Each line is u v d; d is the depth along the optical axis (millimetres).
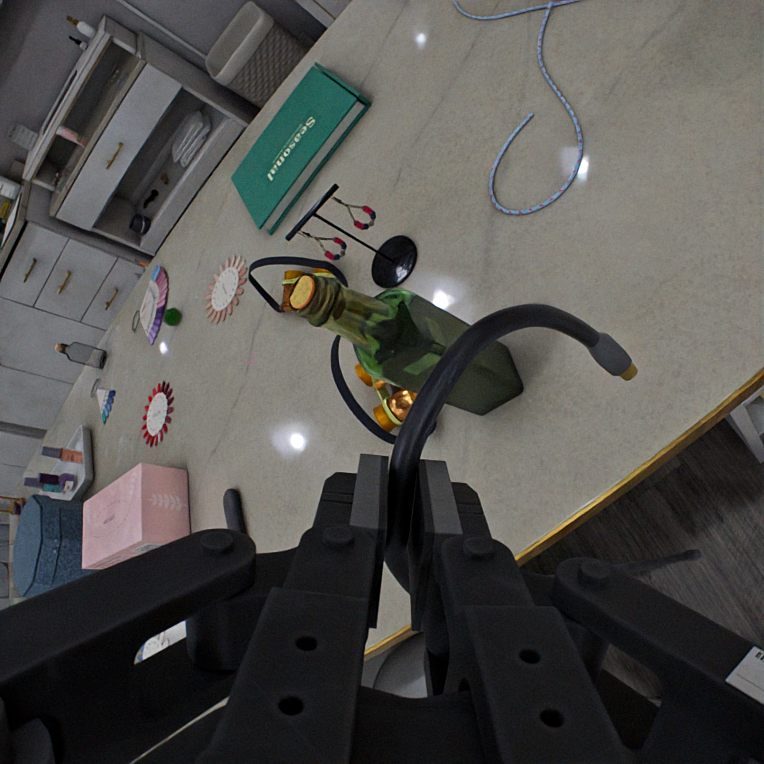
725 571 919
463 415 455
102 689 58
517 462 412
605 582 79
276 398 623
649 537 1029
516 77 513
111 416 935
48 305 2358
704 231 360
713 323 342
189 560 75
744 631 867
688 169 377
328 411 561
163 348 854
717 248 351
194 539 80
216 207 863
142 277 1001
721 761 58
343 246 515
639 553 1033
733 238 345
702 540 962
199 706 73
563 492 382
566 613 78
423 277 524
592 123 443
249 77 2079
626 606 74
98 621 59
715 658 63
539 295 437
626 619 71
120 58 2090
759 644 845
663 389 355
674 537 998
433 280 514
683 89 393
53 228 2128
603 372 386
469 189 515
